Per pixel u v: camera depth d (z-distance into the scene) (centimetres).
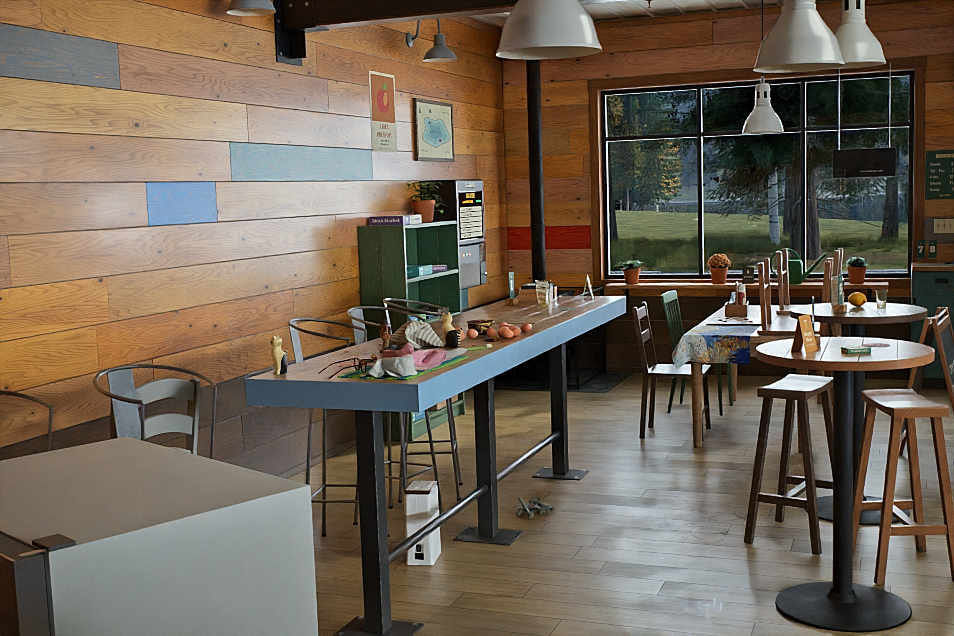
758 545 525.4
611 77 1000.9
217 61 607.7
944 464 464.7
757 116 757.9
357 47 762.8
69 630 226.8
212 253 605.1
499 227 1034.1
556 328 537.6
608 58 999.7
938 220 918.2
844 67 499.1
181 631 245.4
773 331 698.1
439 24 830.4
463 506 515.0
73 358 504.2
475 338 500.7
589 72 1007.4
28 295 477.9
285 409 678.1
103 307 522.8
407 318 759.3
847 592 441.5
